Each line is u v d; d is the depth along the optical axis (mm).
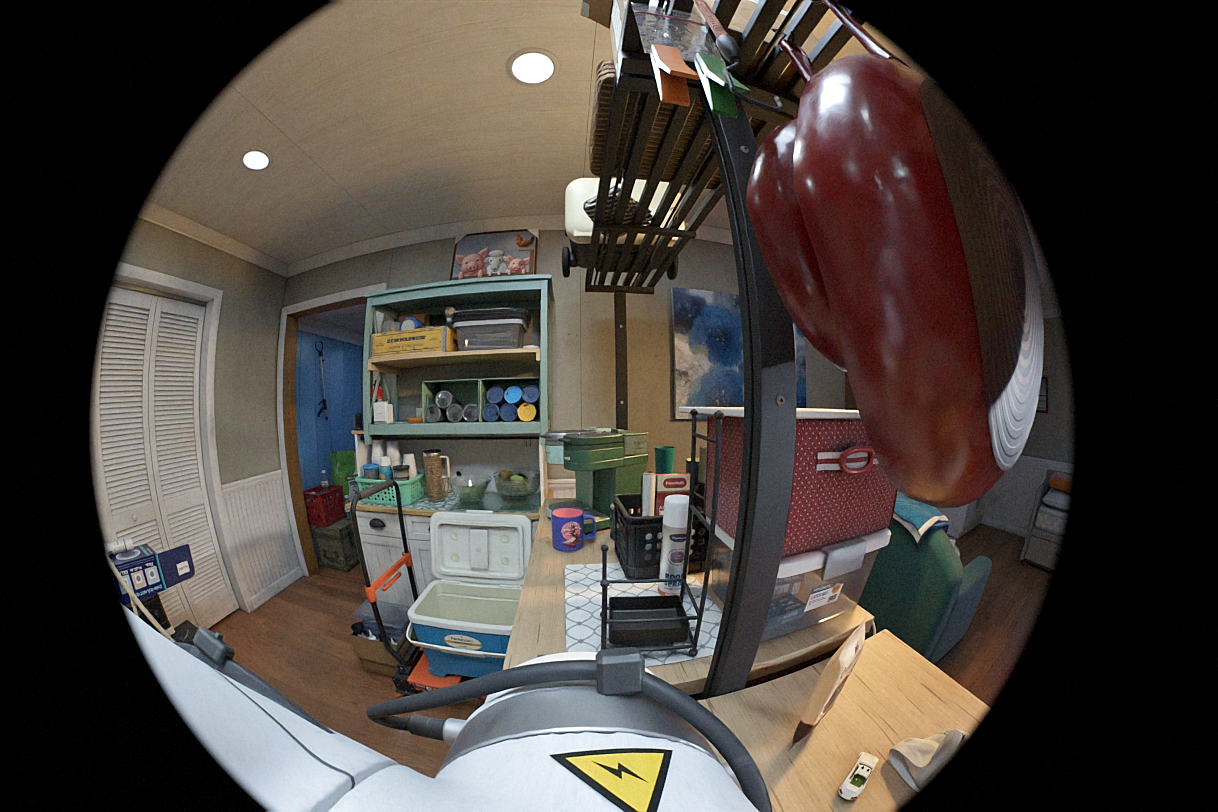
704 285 1742
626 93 324
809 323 198
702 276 1737
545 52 531
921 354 76
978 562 616
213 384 1047
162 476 691
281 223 1057
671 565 571
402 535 1238
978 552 1259
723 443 527
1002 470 74
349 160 837
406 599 1391
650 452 1801
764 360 288
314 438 2155
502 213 1558
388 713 68
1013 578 703
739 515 331
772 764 185
